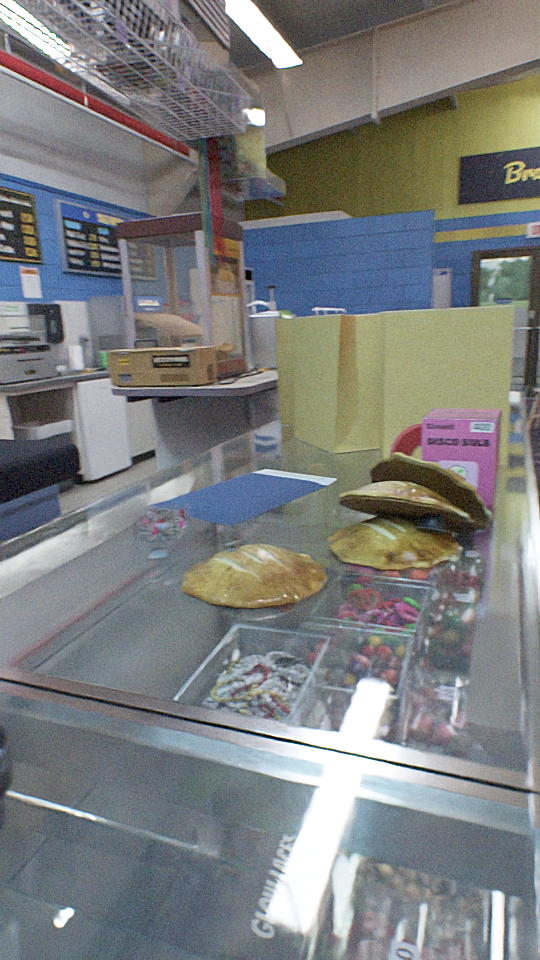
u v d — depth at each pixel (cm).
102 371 520.3
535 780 33.0
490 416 73.6
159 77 143.6
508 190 831.5
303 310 776.0
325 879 62.0
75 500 455.4
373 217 717.2
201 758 37.1
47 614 82.5
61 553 80.3
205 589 57.0
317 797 34.6
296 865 60.6
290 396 151.1
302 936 53.6
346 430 118.4
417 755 35.4
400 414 103.5
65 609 85.9
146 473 531.9
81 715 41.4
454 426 73.4
